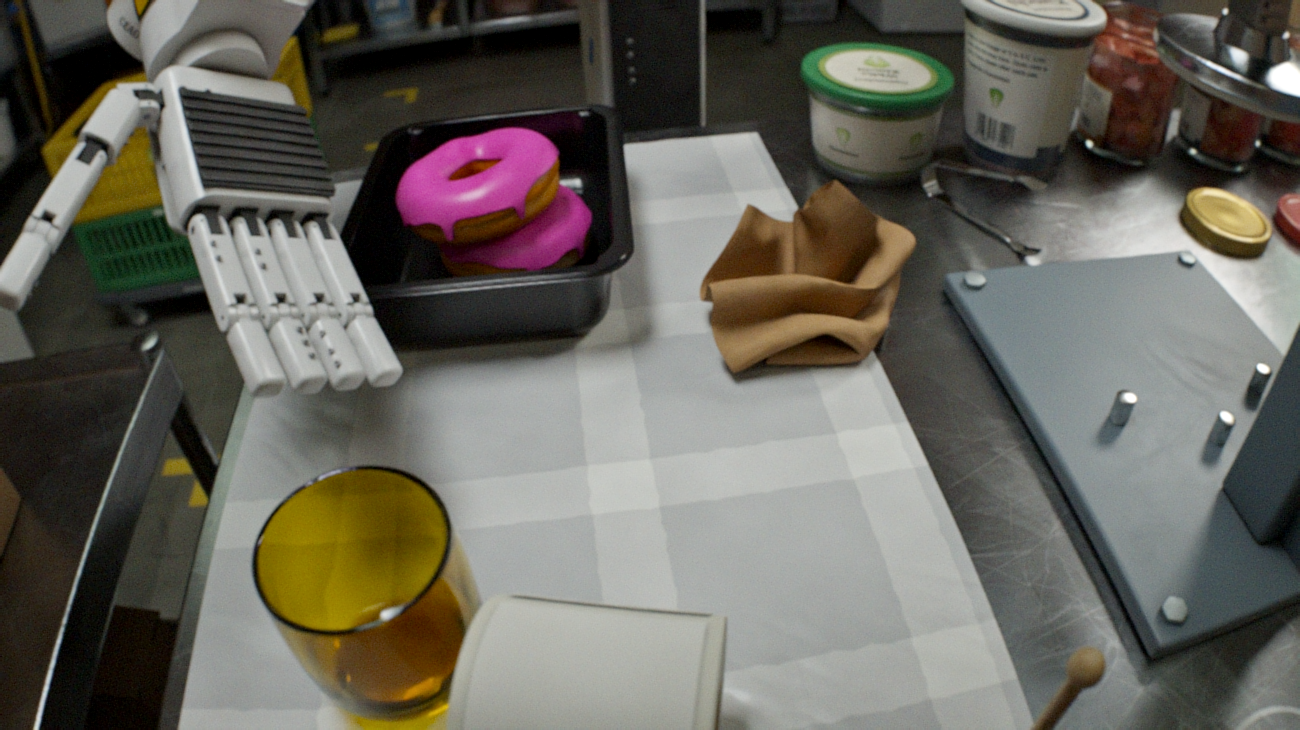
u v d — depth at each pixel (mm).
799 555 378
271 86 384
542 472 426
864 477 412
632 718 233
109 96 310
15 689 347
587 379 477
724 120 2720
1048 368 448
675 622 263
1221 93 308
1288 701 283
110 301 1920
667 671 242
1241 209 578
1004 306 492
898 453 422
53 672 338
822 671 331
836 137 617
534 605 271
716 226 592
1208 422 405
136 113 318
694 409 455
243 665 339
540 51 3321
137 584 1395
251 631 354
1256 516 338
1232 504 360
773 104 2807
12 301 244
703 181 642
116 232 1820
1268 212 597
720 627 262
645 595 367
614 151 560
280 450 444
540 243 517
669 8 834
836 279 509
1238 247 545
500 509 408
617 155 555
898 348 486
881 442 429
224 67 364
